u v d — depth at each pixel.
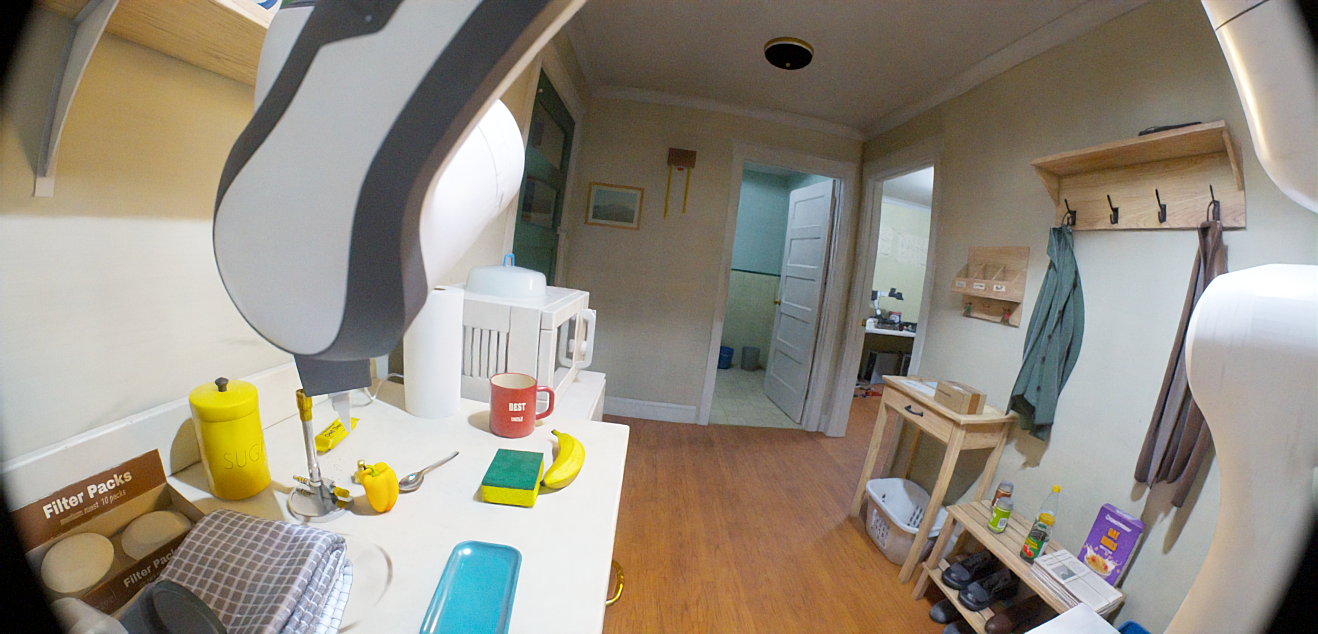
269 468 0.335
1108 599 0.472
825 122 2.817
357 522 0.334
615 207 2.874
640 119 2.837
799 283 3.499
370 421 0.564
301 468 0.381
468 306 0.796
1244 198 0.348
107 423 0.166
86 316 0.151
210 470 0.254
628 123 2.837
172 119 0.240
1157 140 0.565
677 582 1.331
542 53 1.558
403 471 0.460
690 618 1.144
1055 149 1.118
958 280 1.634
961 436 1.228
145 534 0.138
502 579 0.318
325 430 0.461
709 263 2.931
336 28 0.070
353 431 0.517
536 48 0.097
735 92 2.604
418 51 0.077
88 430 0.137
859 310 2.877
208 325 0.344
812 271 3.256
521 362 0.808
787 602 1.232
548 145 2.496
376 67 0.077
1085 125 0.950
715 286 2.944
